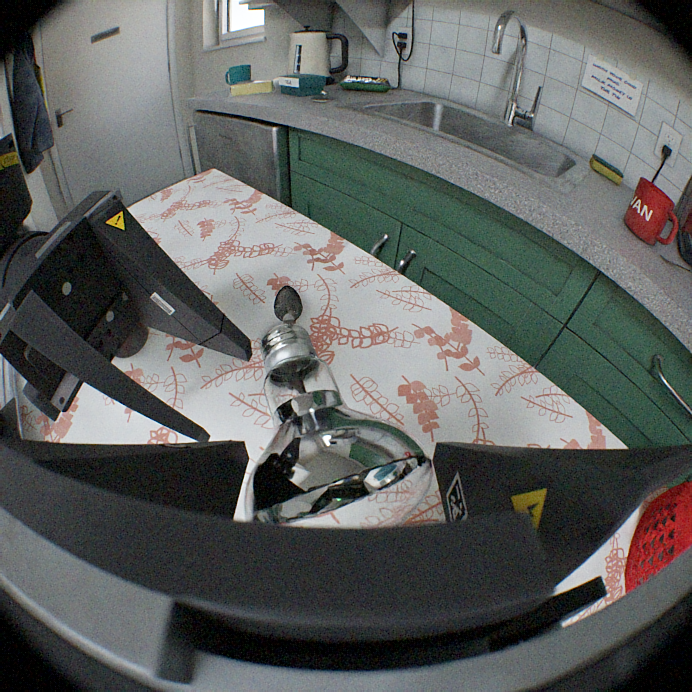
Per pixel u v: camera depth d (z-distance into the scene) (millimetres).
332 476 95
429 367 411
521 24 435
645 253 346
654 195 310
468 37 646
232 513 96
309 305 467
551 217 380
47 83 872
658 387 377
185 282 137
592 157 596
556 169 662
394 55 858
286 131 712
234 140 826
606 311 421
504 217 476
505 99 726
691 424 328
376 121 557
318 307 466
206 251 541
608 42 350
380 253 745
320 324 446
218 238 566
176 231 584
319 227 594
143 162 1974
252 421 354
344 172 684
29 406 321
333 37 754
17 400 314
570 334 491
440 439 351
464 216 541
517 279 522
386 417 366
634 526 258
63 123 1217
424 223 606
